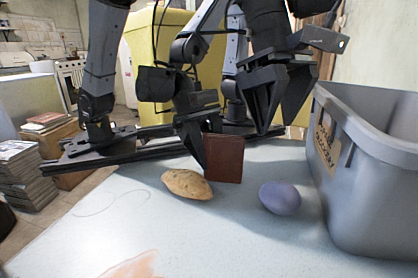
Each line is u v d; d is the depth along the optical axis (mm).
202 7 405
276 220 315
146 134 587
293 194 298
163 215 322
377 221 203
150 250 259
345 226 236
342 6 1185
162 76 357
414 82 549
